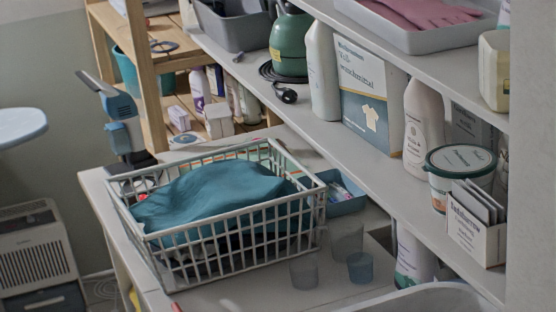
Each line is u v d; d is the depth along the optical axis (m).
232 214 1.955
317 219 2.118
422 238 1.482
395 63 1.385
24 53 3.102
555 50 0.955
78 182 3.400
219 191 2.082
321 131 1.851
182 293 2.008
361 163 1.716
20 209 3.179
